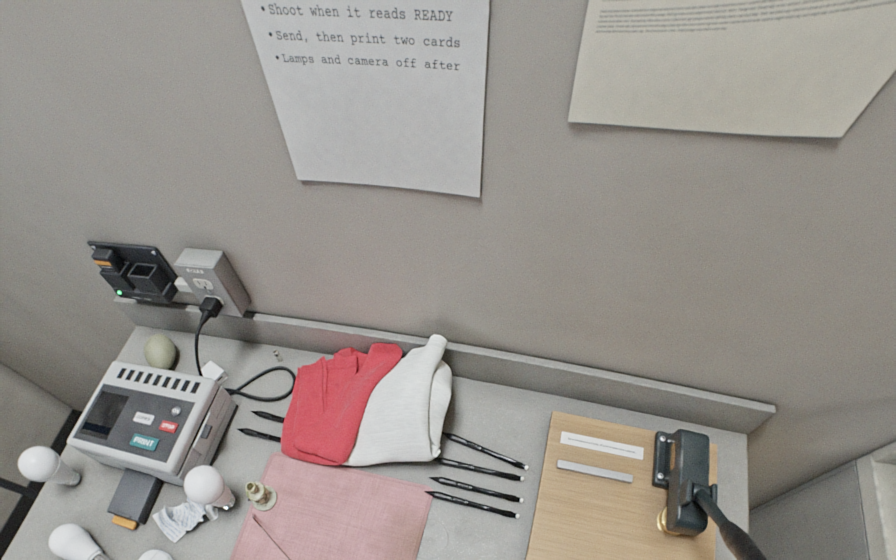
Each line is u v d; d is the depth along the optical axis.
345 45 0.371
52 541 0.683
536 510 0.679
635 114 0.362
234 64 0.409
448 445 0.756
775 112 0.335
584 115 0.374
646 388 0.687
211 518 0.737
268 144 0.483
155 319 0.886
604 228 0.477
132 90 0.458
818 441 0.705
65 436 1.787
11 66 0.473
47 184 0.623
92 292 0.881
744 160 0.372
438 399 0.669
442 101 0.396
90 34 0.419
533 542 0.660
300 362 0.849
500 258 0.559
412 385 0.666
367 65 0.382
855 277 0.440
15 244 0.788
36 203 0.667
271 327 0.811
